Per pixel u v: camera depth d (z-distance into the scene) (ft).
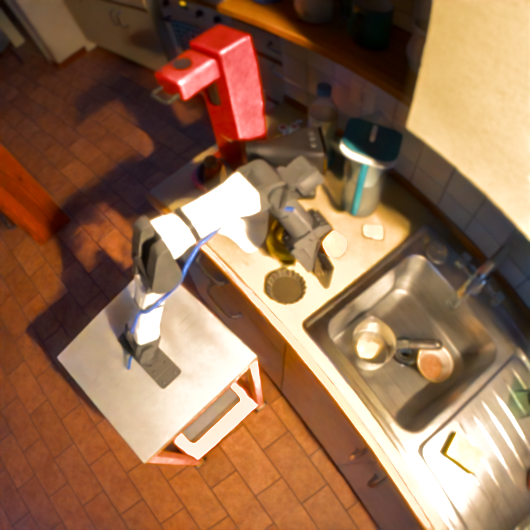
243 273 3.124
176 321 3.423
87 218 7.256
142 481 6.329
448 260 2.508
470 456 2.294
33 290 7.481
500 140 0.849
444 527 2.387
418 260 2.652
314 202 2.957
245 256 3.131
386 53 1.398
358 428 2.707
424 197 2.519
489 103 0.766
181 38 4.734
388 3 1.123
